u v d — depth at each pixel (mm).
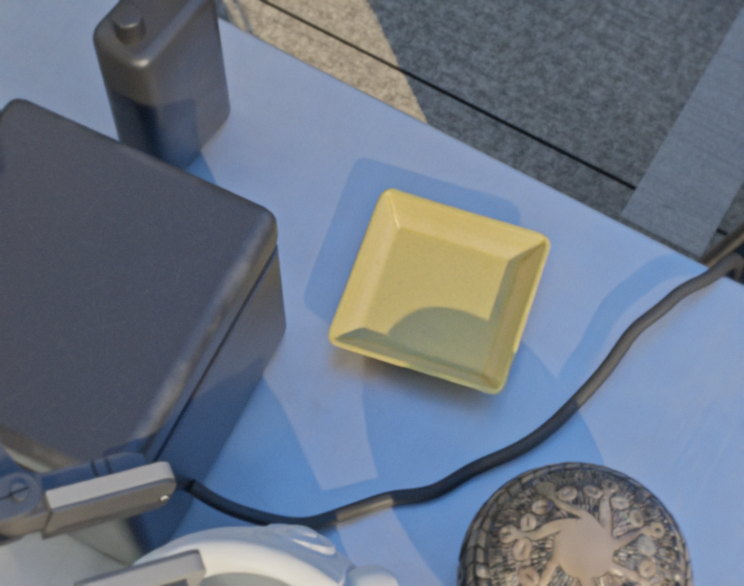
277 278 780
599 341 848
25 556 805
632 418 832
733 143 2025
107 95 827
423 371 821
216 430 794
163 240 731
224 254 729
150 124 825
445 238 863
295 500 816
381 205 856
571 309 855
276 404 835
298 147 891
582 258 866
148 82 791
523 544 715
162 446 727
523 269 854
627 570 707
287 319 853
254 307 763
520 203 878
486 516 741
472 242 861
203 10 794
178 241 731
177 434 733
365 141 892
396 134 894
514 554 715
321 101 902
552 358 845
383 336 844
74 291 722
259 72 908
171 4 790
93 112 899
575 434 829
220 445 814
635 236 871
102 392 704
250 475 821
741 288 860
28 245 730
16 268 726
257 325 782
